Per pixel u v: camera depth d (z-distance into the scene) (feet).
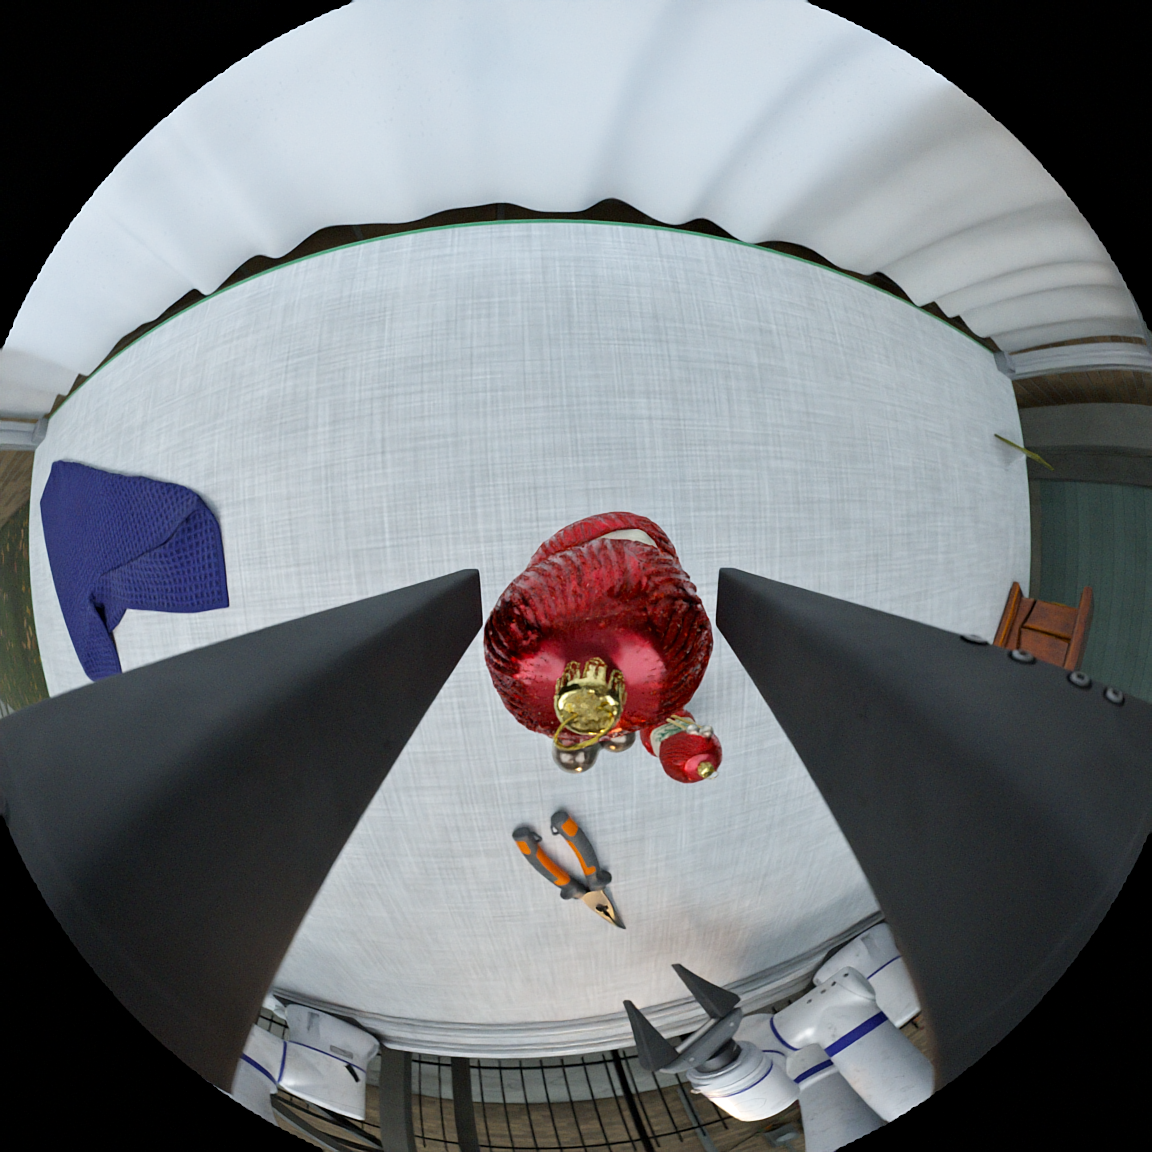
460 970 1.423
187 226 0.522
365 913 1.321
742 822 1.501
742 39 0.226
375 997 1.394
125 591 0.986
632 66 0.415
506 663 0.290
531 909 1.416
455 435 1.190
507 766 1.326
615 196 1.137
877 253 1.105
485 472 1.216
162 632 1.080
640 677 0.277
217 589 1.105
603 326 1.211
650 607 0.280
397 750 0.180
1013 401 1.582
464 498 1.216
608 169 0.936
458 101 0.532
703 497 1.319
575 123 0.674
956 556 1.549
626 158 0.903
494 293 1.148
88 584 0.948
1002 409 1.557
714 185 0.953
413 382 1.150
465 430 1.193
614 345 1.223
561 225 1.141
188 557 1.063
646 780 1.406
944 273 1.057
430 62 0.331
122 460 0.956
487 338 1.166
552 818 1.335
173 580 1.058
